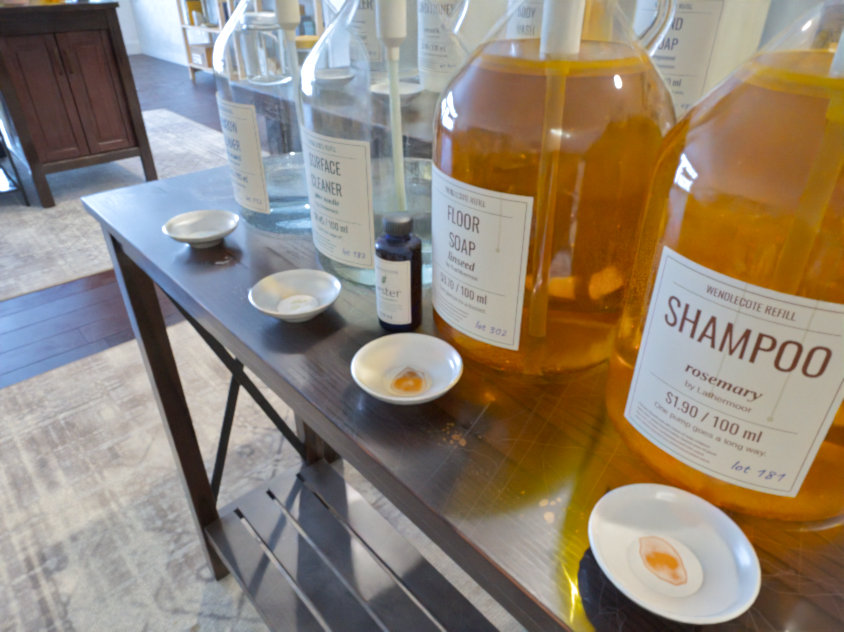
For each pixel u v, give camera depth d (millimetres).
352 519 1092
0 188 2848
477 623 921
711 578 288
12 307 2088
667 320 299
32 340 1908
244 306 531
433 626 917
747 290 259
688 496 317
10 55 2590
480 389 428
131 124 3027
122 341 1901
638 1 600
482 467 363
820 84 240
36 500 1342
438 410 409
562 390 427
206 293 551
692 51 572
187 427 968
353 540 1052
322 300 521
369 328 499
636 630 275
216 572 1150
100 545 1239
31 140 2730
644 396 328
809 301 246
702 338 283
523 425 395
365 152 460
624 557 299
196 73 6205
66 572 1185
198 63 5691
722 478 307
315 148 486
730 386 282
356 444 383
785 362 263
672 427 315
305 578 989
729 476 304
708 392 291
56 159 2863
